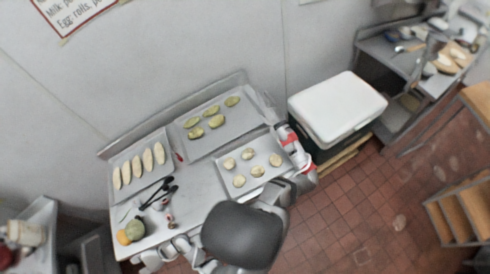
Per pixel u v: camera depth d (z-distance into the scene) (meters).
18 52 0.307
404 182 1.378
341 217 1.358
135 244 0.642
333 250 1.234
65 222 1.089
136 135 0.904
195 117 0.939
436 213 1.104
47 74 0.432
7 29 0.238
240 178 0.706
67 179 0.834
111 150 0.874
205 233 0.266
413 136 1.589
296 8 0.783
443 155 1.399
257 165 0.723
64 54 0.433
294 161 0.636
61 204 0.934
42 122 0.532
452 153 1.380
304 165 0.612
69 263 1.165
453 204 0.952
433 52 0.670
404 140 1.589
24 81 0.379
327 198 1.465
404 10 1.081
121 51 0.570
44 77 0.430
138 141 0.921
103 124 0.757
